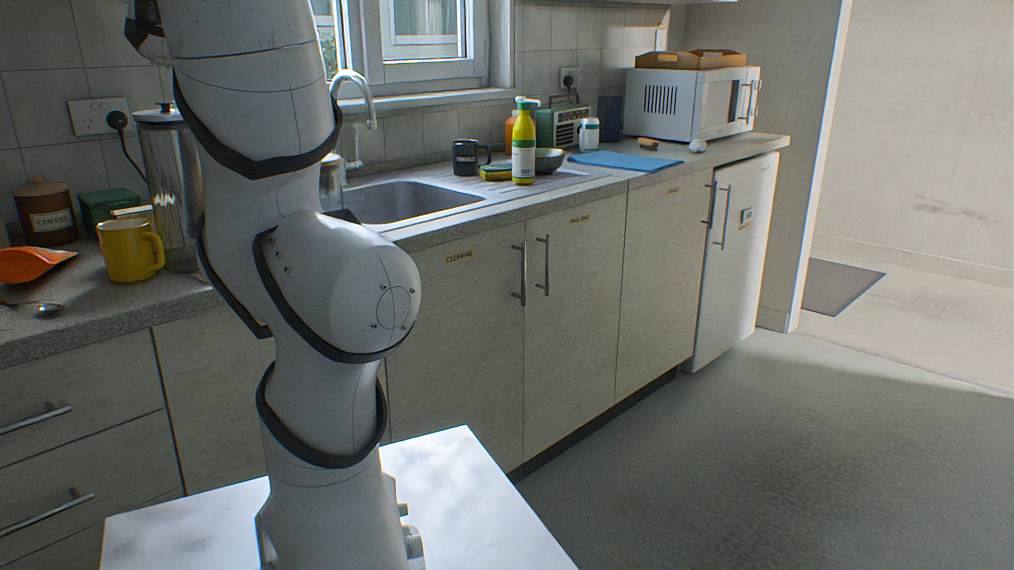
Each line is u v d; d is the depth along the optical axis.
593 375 2.112
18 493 1.013
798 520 1.908
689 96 2.422
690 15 3.007
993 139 3.490
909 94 3.700
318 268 0.516
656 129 2.550
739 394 2.565
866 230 4.036
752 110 2.655
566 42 2.484
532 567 0.720
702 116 2.429
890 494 2.012
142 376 1.102
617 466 2.147
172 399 1.149
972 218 3.644
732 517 1.921
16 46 1.333
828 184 4.119
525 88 2.390
